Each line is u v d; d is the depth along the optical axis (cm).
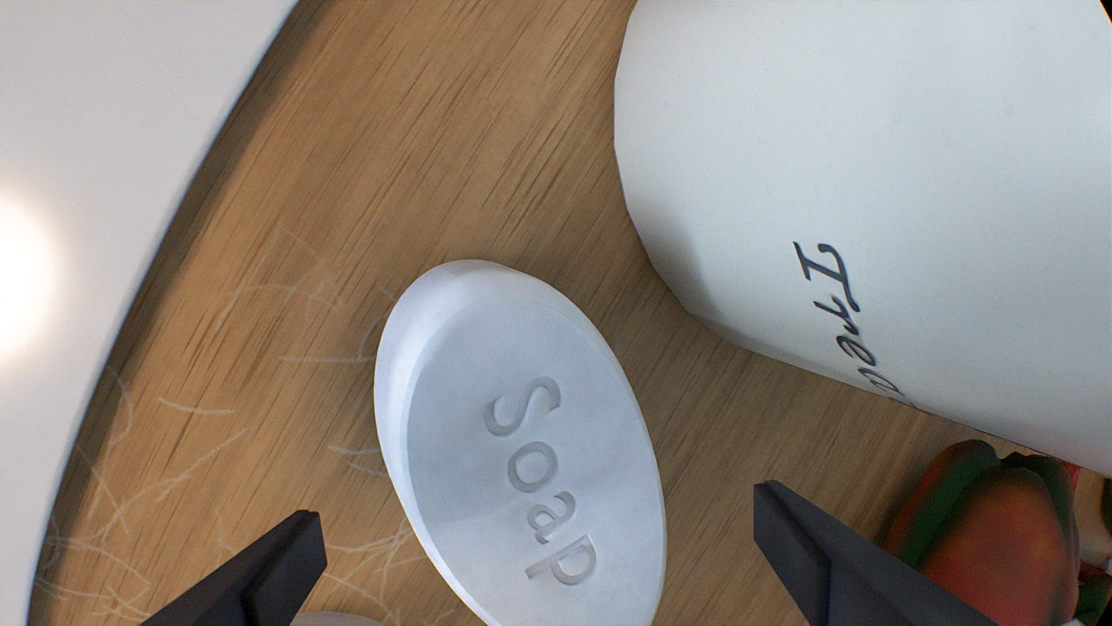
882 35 8.5
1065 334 7.1
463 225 15.6
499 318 12.6
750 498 19.8
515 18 15.3
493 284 12.5
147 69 11.2
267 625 9.1
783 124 10.7
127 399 13.6
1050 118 6.3
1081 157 6.1
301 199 14.3
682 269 15.6
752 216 12.1
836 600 8.5
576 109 16.1
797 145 10.5
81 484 13.4
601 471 14.8
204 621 7.7
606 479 14.9
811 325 12.5
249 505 14.8
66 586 13.4
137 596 14.1
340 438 15.4
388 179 14.9
